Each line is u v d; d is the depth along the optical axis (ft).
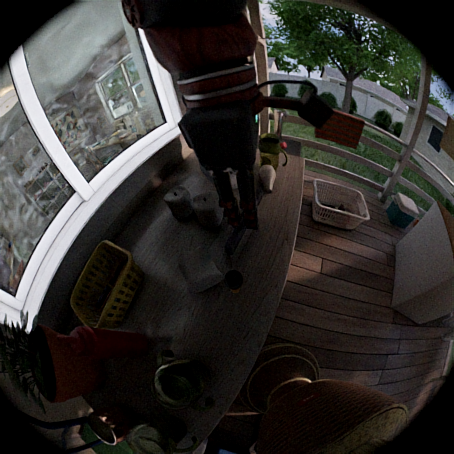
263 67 3.017
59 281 0.911
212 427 0.454
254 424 1.582
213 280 0.984
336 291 3.158
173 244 1.336
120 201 1.464
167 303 1.043
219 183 0.518
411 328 1.514
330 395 0.513
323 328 2.733
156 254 1.302
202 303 1.016
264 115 4.591
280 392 1.232
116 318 0.890
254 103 0.289
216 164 0.419
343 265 3.489
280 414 0.599
